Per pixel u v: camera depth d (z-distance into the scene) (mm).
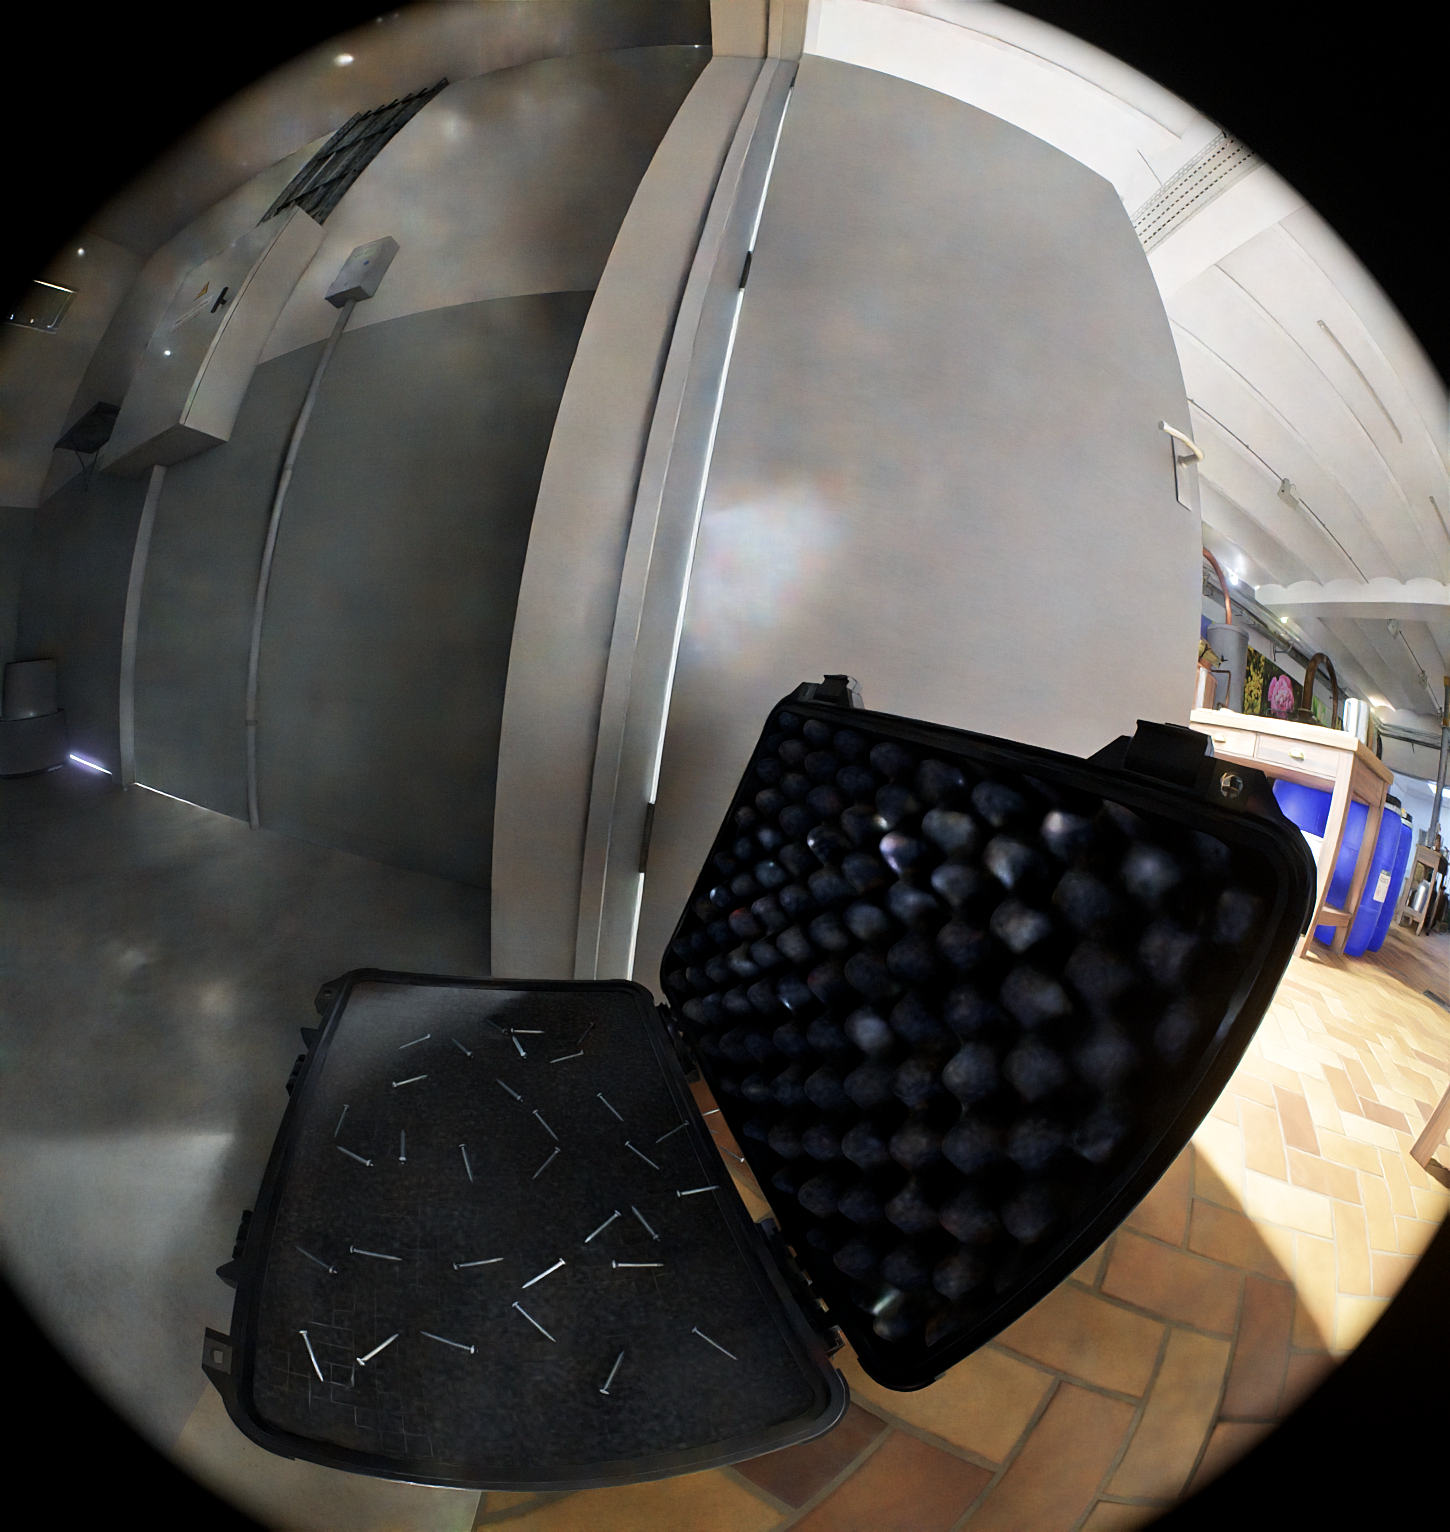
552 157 564
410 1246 197
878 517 521
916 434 497
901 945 273
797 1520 84
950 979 262
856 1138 242
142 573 823
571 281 692
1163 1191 336
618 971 678
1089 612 558
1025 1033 196
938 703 575
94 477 730
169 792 971
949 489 515
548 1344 162
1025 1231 139
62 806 660
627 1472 89
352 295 641
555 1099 357
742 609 539
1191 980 141
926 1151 210
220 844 826
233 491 792
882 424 493
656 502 540
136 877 585
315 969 581
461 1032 406
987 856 238
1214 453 2687
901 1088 231
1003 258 413
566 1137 321
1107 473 510
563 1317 181
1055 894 197
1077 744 599
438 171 549
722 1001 409
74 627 867
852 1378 210
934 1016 246
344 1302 141
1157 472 508
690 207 431
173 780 962
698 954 515
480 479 800
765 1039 355
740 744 572
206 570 837
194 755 942
